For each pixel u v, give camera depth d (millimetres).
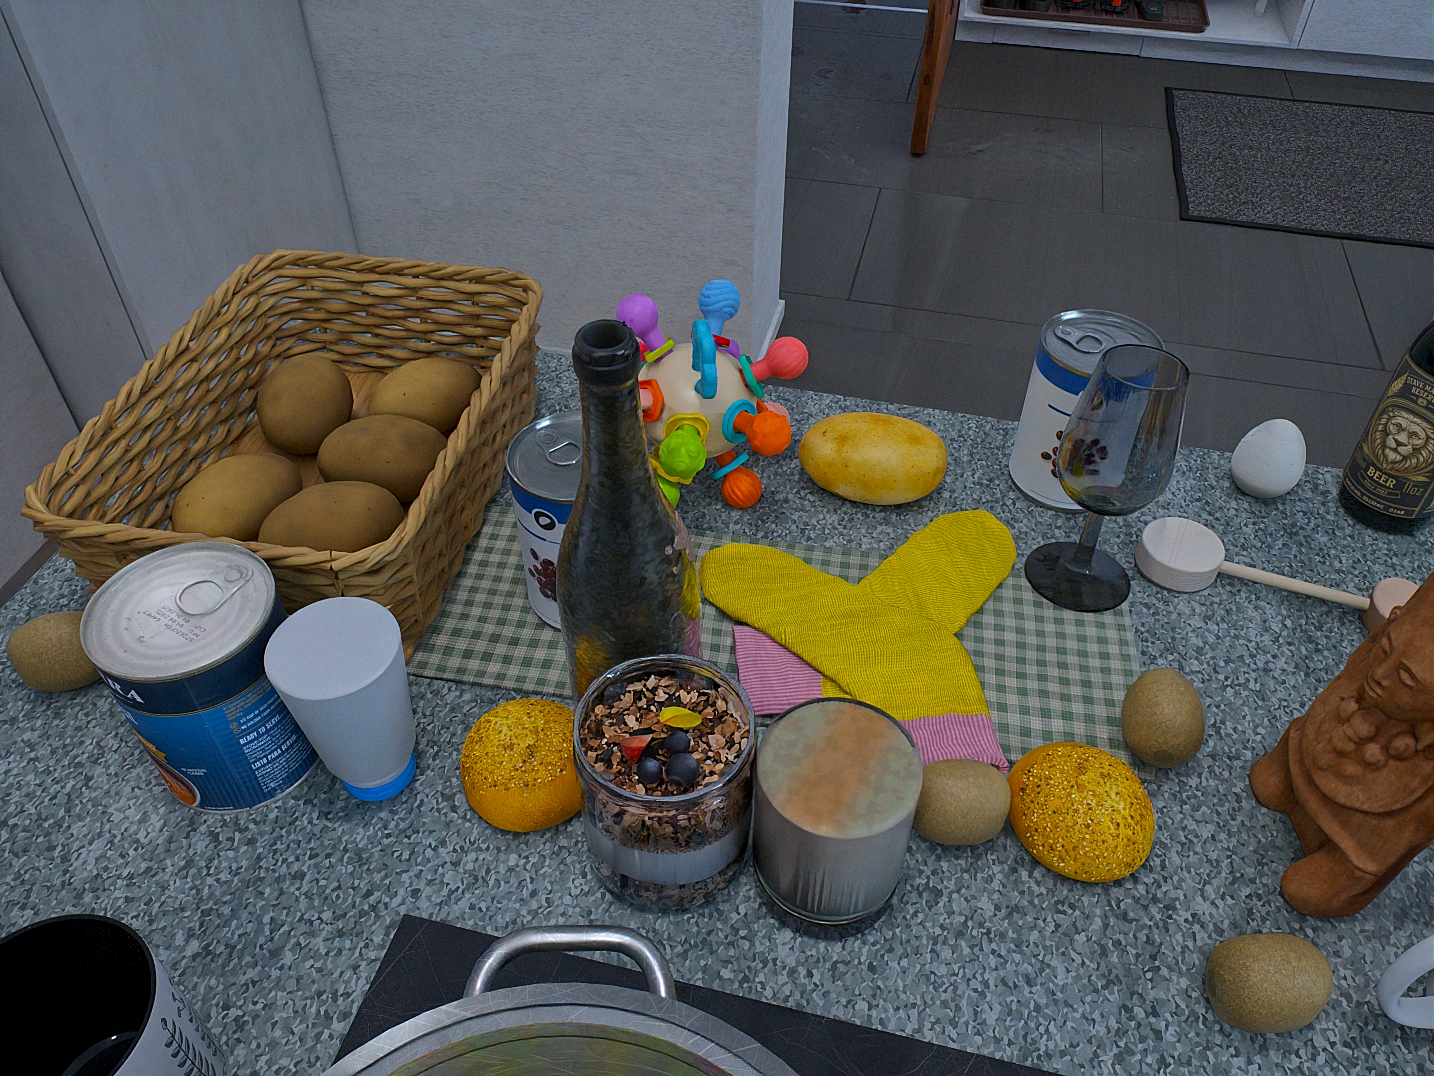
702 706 529
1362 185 3100
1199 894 544
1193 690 579
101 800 581
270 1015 500
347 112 2177
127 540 584
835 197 3052
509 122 2108
